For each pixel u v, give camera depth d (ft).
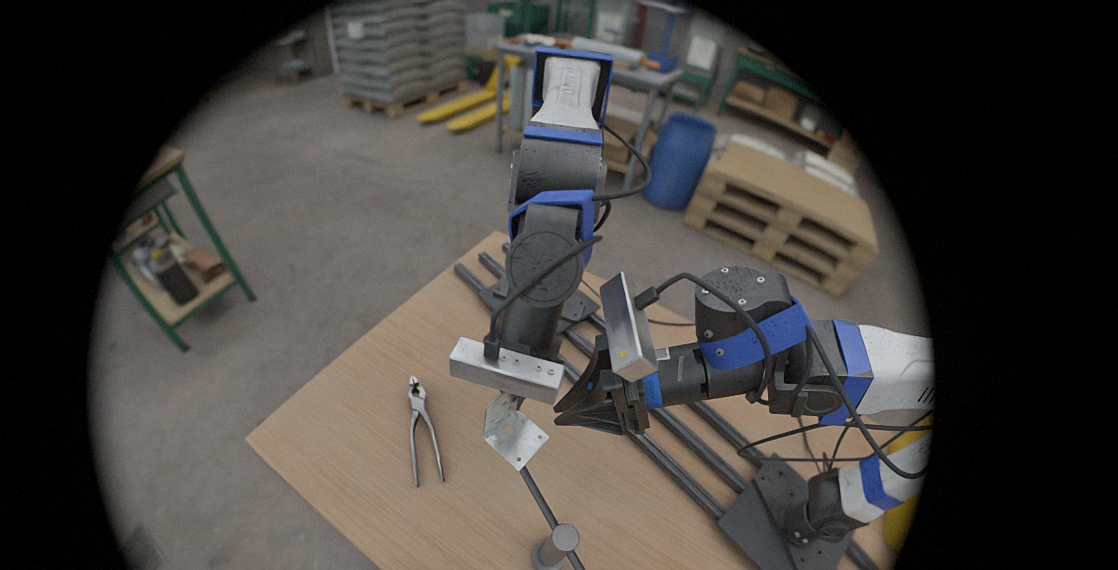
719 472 2.029
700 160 7.706
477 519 1.859
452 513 1.869
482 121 11.122
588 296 2.820
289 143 10.373
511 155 10.069
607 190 9.202
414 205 8.380
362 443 2.058
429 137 10.611
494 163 9.735
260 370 5.620
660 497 1.964
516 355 0.954
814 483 1.538
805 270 7.897
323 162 9.586
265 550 4.165
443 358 2.421
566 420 1.348
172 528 4.176
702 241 8.175
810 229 7.081
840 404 0.889
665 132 7.694
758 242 7.722
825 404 0.915
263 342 5.938
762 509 1.852
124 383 5.333
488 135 10.825
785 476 1.927
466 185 8.985
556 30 15.852
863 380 0.829
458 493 1.928
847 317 7.091
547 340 1.166
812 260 7.250
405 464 2.003
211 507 4.387
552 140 0.962
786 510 1.789
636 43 14.988
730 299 0.826
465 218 8.147
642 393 1.023
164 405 5.164
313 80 14.446
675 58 7.087
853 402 0.888
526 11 13.666
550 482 1.985
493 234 3.210
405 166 9.481
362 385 2.273
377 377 2.312
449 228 7.905
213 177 9.237
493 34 14.023
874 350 0.852
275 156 9.860
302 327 6.154
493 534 1.821
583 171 0.947
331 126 11.102
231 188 8.825
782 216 7.048
